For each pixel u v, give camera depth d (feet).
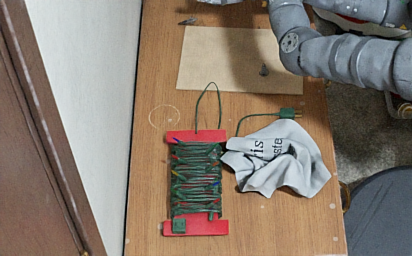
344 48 3.849
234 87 5.219
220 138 4.837
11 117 2.165
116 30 4.463
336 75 3.932
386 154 7.662
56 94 2.790
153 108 5.130
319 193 4.635
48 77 2.661
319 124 4.996
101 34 3.891
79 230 3.071
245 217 4.538
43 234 2.511
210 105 5.133
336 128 7.909
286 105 5.114
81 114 3.293
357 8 4.991
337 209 4.552
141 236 4.470
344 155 7.671
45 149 2.564
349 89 8.264
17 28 2.102
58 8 2.837
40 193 2.495
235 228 4.489
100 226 3.708
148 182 4.728
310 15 5.704
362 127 7.906
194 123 5.033
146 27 5.665
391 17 4.999
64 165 2.724
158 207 4.603
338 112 8.053
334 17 9.035
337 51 3.875
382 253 5.960
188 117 5.069
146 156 4.863
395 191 6.355
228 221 4.430
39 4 2.527
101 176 3.795
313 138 4.920
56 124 2.608
